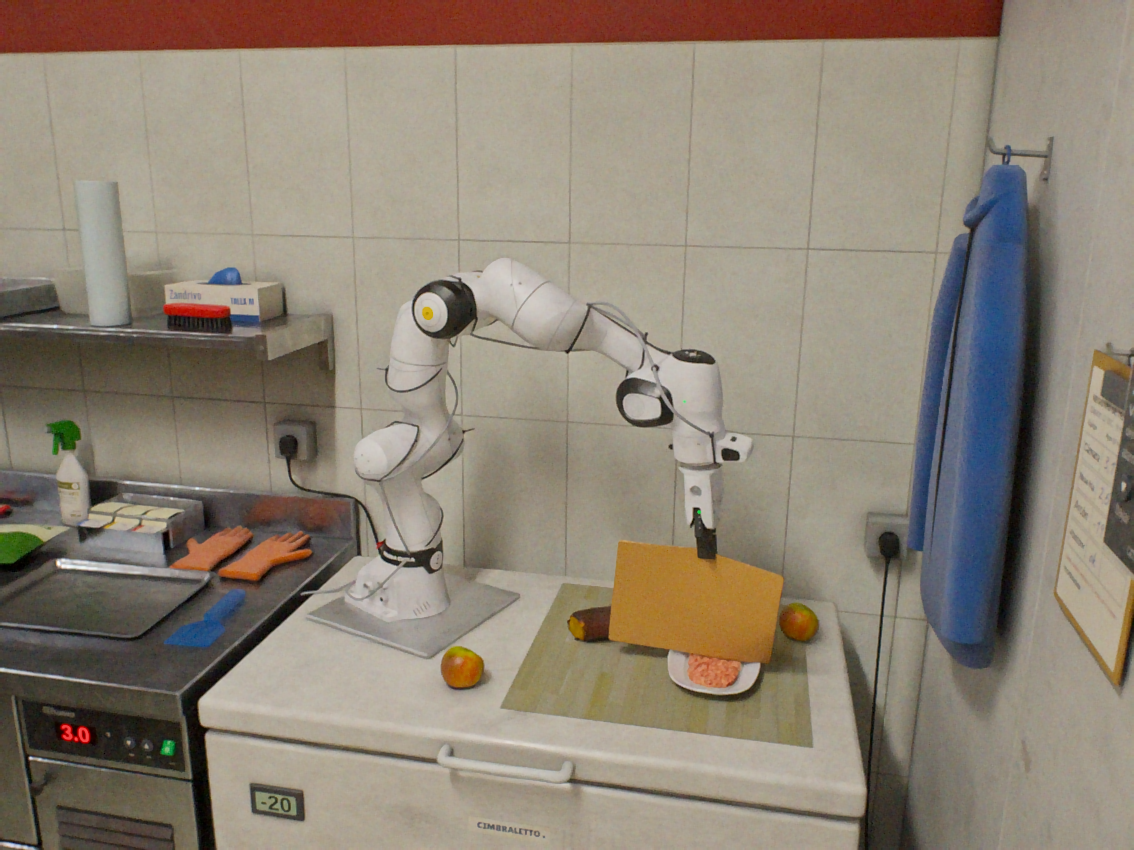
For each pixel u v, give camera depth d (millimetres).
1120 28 1138
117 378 2337
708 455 1533
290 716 1567
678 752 1468
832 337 1956
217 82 2090
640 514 2142
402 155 2046
